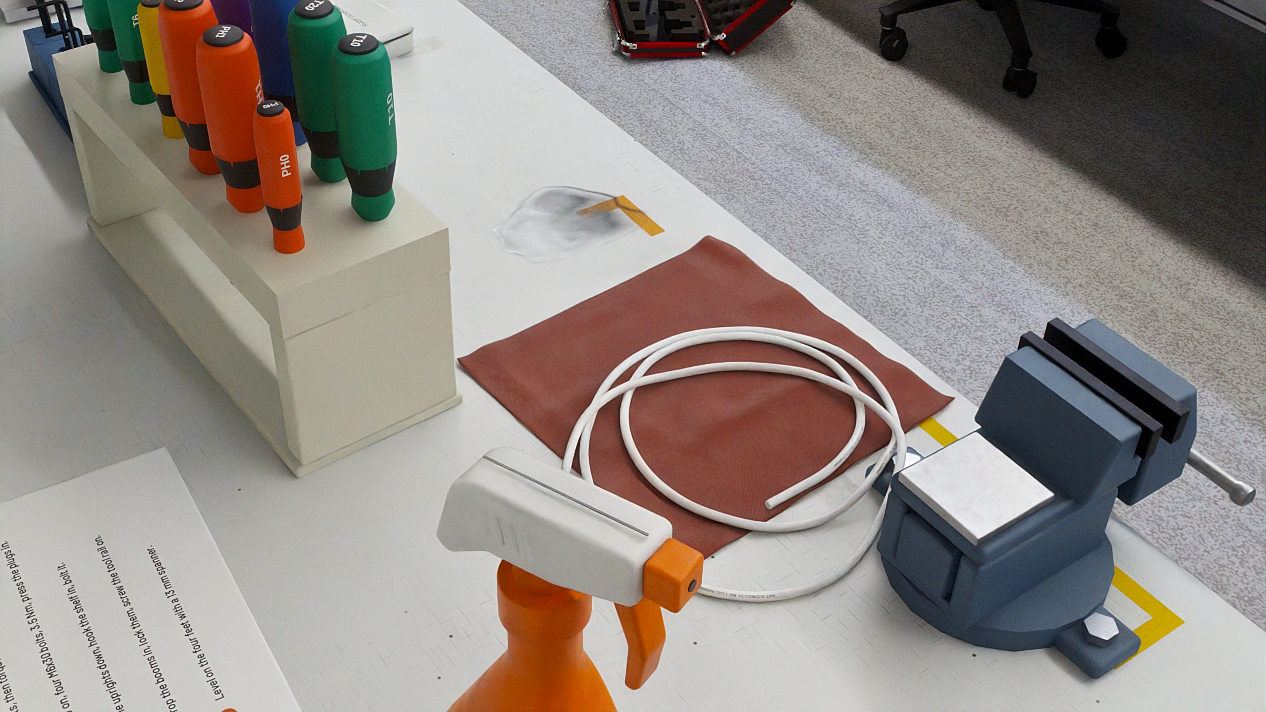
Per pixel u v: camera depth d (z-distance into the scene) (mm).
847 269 2541
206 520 849
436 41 1263
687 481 883
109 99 930
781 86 2985
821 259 2560
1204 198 2734
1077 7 3056
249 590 811
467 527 518
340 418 869
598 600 814
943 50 3114
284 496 864
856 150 2818
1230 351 2409
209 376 939
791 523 853
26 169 1103
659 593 482
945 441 916
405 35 1247
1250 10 2339
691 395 939
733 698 768
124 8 883
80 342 960
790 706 765
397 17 1242
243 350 947
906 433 920
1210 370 2373
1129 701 774
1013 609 797
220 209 847
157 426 904
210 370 936
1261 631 812
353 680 769
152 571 819
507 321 989
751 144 2823
